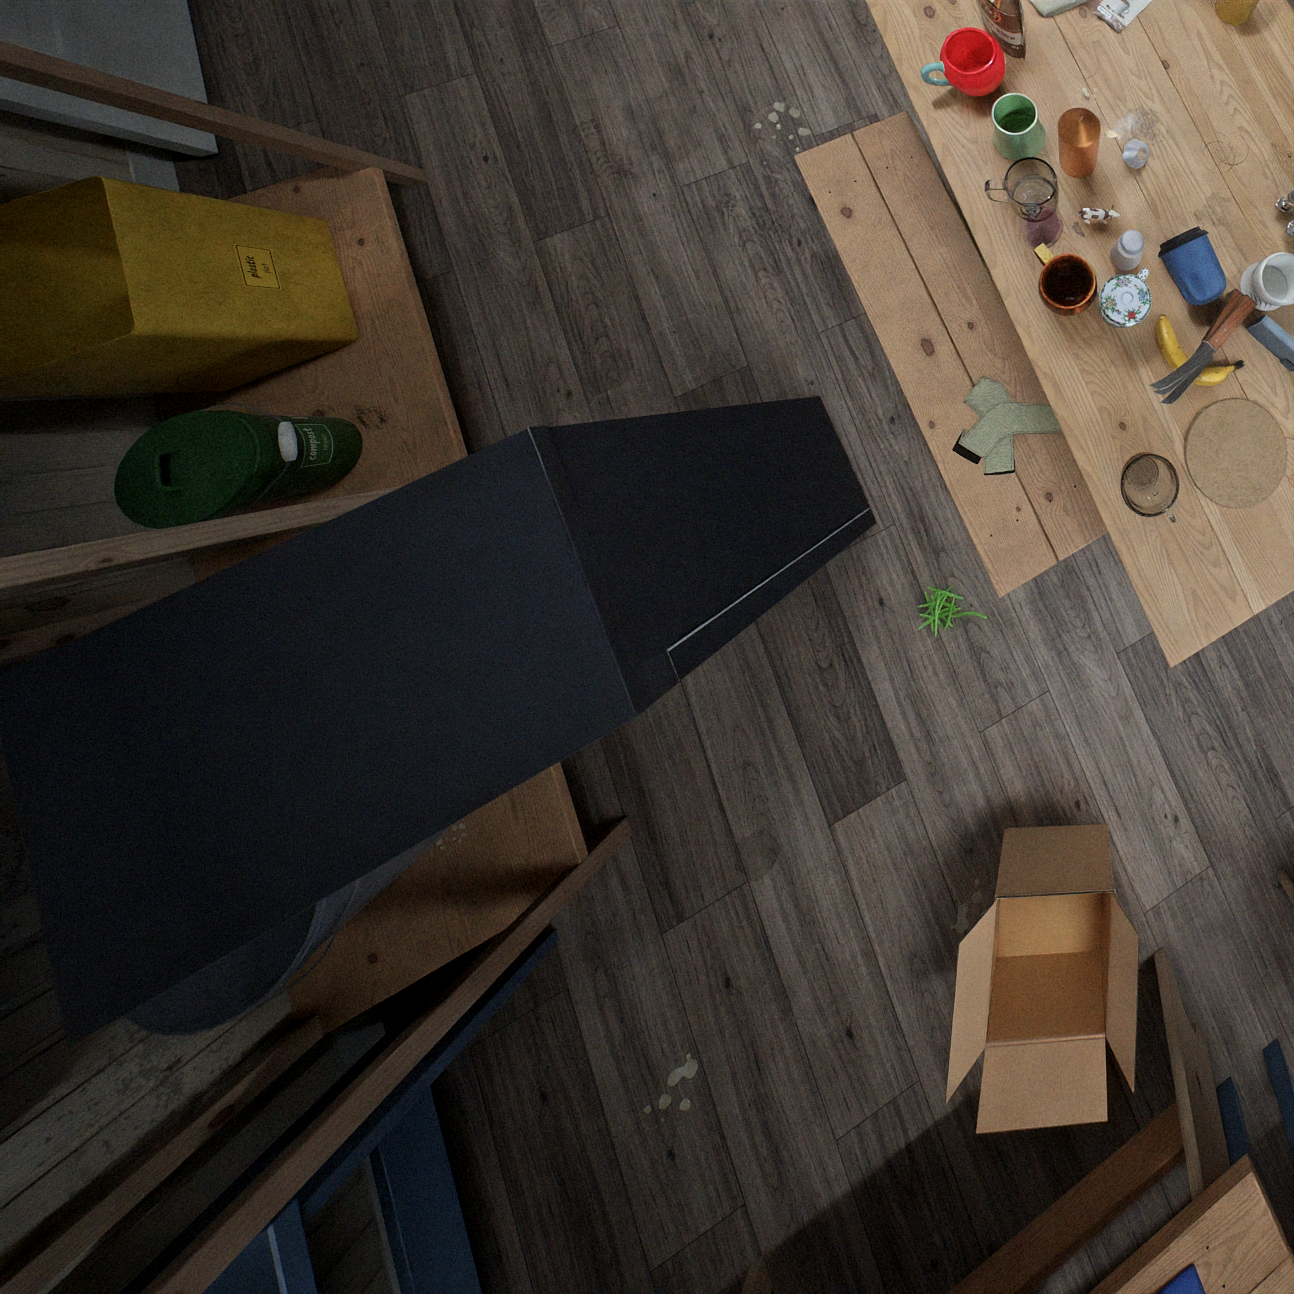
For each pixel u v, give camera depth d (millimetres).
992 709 1381
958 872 1306
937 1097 1219
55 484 1064
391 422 1253
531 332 1431
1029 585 1447
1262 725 1444
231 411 1078
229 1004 876
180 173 1412
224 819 572
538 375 1413
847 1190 1172
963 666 1392
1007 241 878
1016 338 1142
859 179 1171
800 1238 1149
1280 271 885
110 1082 880
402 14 1555
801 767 1311
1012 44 902
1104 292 759
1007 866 1230
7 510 1007
